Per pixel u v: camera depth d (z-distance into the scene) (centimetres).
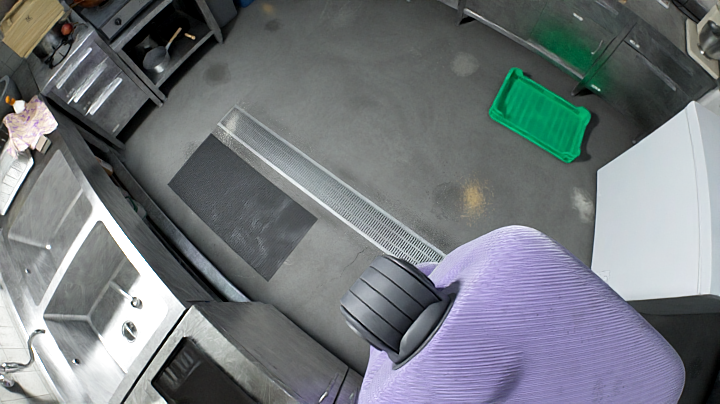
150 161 183.6
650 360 28.1
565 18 149.3
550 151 174.9
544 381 29.3
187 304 82.9
